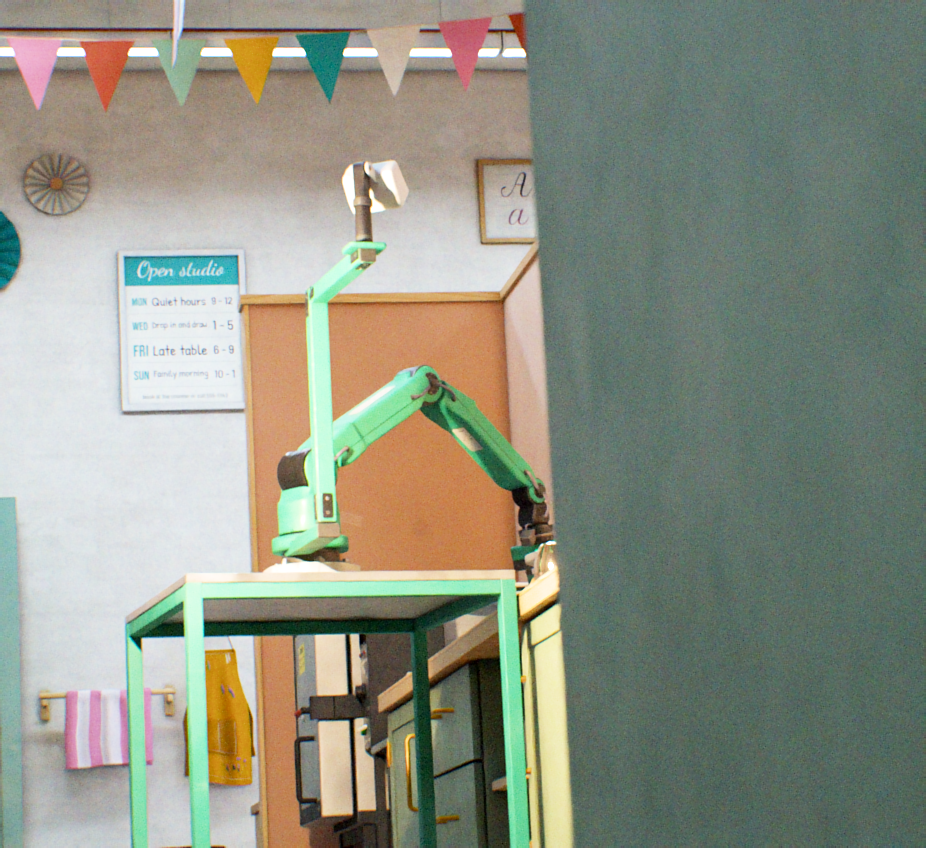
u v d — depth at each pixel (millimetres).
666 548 983
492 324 8153
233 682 10247
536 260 7645
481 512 8040
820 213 789
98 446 10413
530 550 5318
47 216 10550
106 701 10136
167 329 10532
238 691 10246
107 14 10059
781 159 828
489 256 10806
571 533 1150
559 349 1167
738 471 884
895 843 734
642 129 1007
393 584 4653
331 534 4675
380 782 6812
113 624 10296
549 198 1181
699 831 944
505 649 4689
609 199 1064
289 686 7853
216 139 10716
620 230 1046
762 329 853
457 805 5586
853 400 762
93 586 10310
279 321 8051
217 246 10636
